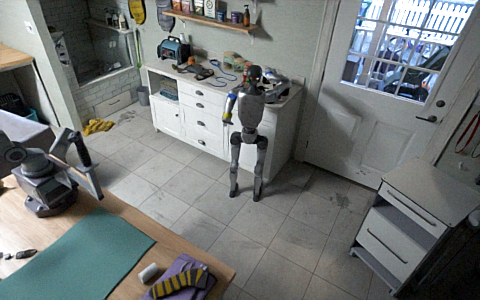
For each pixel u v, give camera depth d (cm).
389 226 187.8
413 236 177.8
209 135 299.0
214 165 311.1
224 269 123.0
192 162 312.9
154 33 347.0
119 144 330.7
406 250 182.1
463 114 216.4
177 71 286.6
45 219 137.9
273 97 210.1
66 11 364.5
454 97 216.6
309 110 285.7
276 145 267.2
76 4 372.0
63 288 112.4
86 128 341.5
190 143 336.7
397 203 177.4
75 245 127.4
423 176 183.1
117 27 363.6
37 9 262.3
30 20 265.2
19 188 152.7
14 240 128.3
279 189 287.7
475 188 240.7
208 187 284.3
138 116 380.8
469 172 236.8
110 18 364.3
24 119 235.2
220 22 268.6
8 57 288.6
